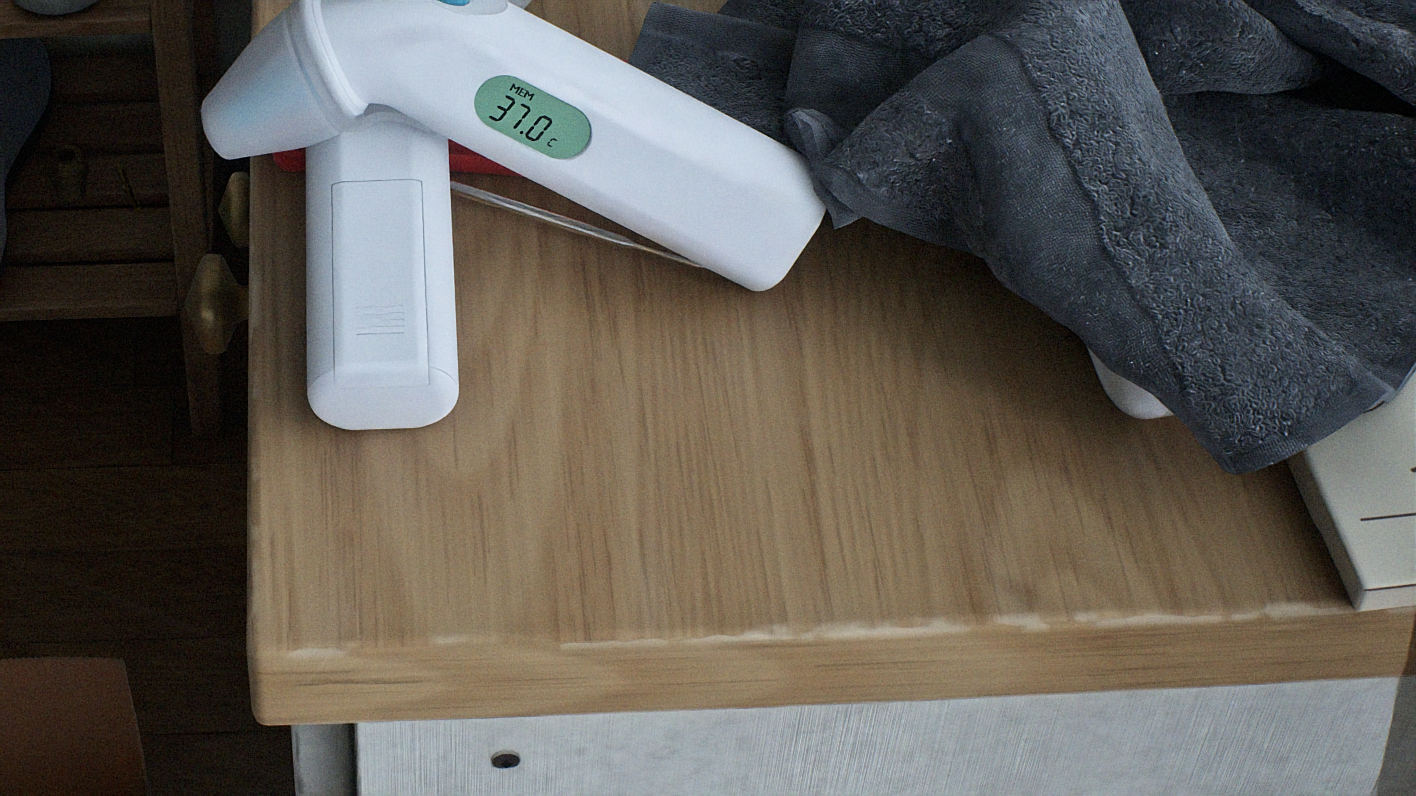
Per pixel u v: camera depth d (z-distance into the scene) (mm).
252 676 623
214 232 1792
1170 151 657
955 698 637
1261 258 696
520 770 695
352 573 631
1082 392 669
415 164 676
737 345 683
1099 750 698
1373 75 701
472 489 649
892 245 709
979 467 652
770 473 651
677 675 626
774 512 642
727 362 679
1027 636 620
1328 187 711
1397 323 665
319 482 652
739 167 669
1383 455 639
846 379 674
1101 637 621
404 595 626
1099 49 657
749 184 670
